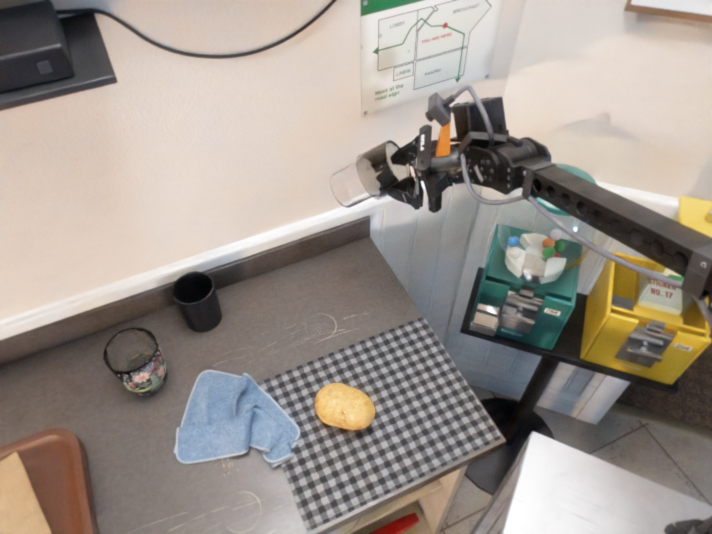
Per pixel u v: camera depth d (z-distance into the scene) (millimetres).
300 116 953
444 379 1008
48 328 1026
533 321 1144
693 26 918
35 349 1050
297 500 875
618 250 1313
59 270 970
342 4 839
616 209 581
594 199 606
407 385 1001
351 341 1064
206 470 909
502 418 1872
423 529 1568
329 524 852
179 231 1022
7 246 892
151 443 941
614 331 1108
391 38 915
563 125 1132
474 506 1723
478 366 1894
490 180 752
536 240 1175
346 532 1244
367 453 922
